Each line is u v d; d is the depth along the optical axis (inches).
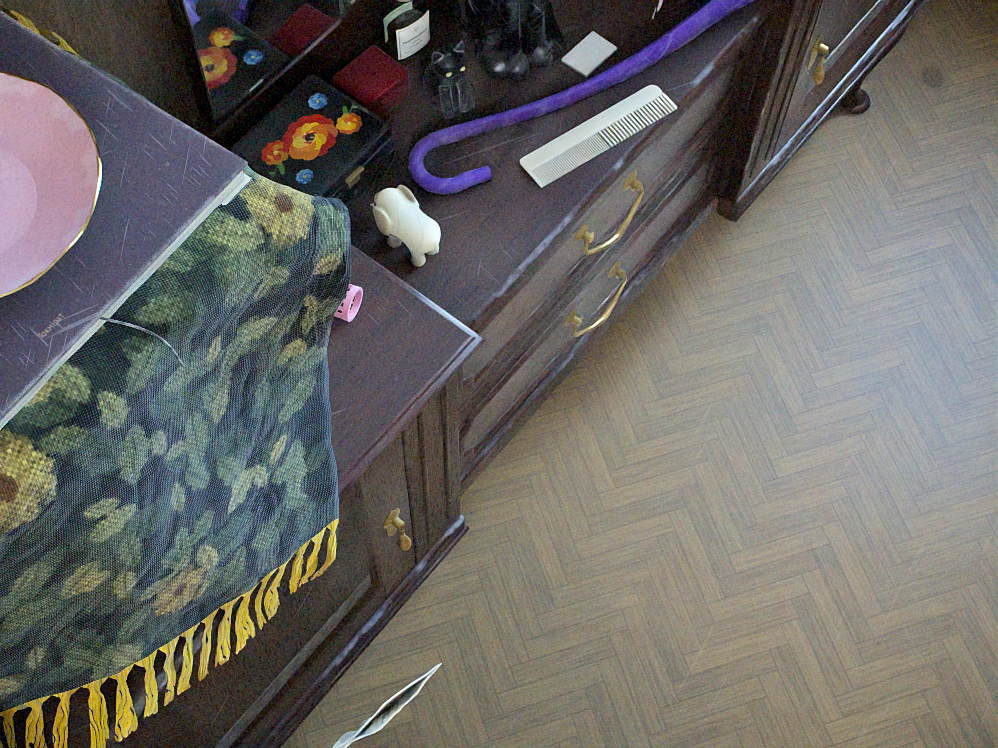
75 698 36.56
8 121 30.45
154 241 29.64
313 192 44.19
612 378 69.24
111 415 29.27
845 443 67.73
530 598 63.84
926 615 63.73
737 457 67.30
